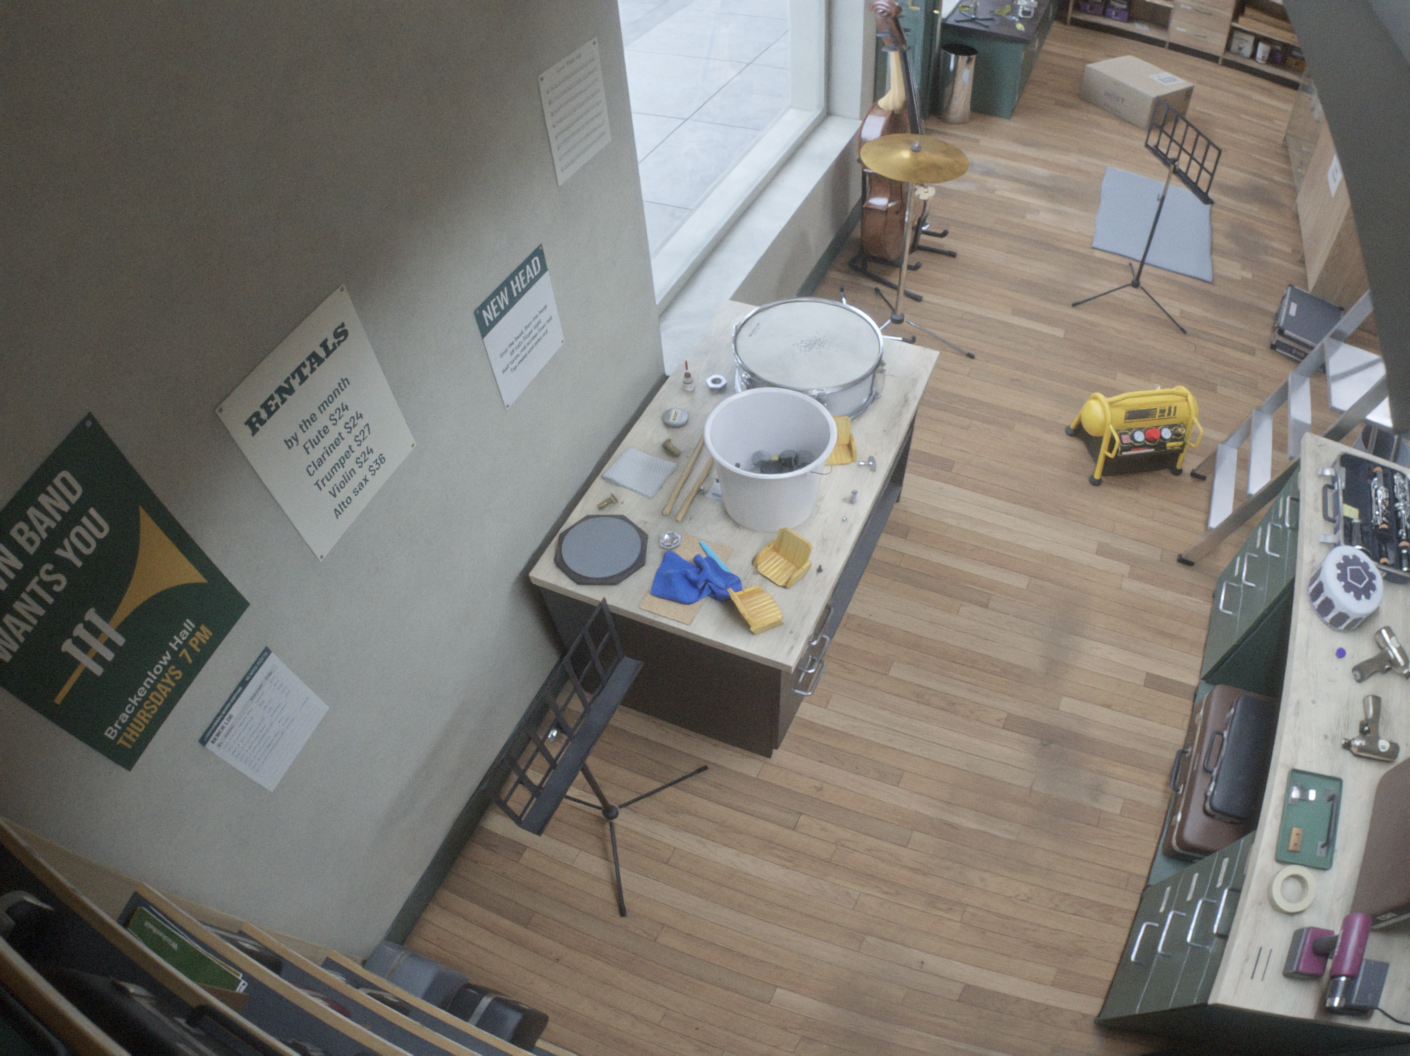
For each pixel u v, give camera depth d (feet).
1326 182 11.693
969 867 7.535
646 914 7.448
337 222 4.103
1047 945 6.975
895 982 6.908
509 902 7.543
